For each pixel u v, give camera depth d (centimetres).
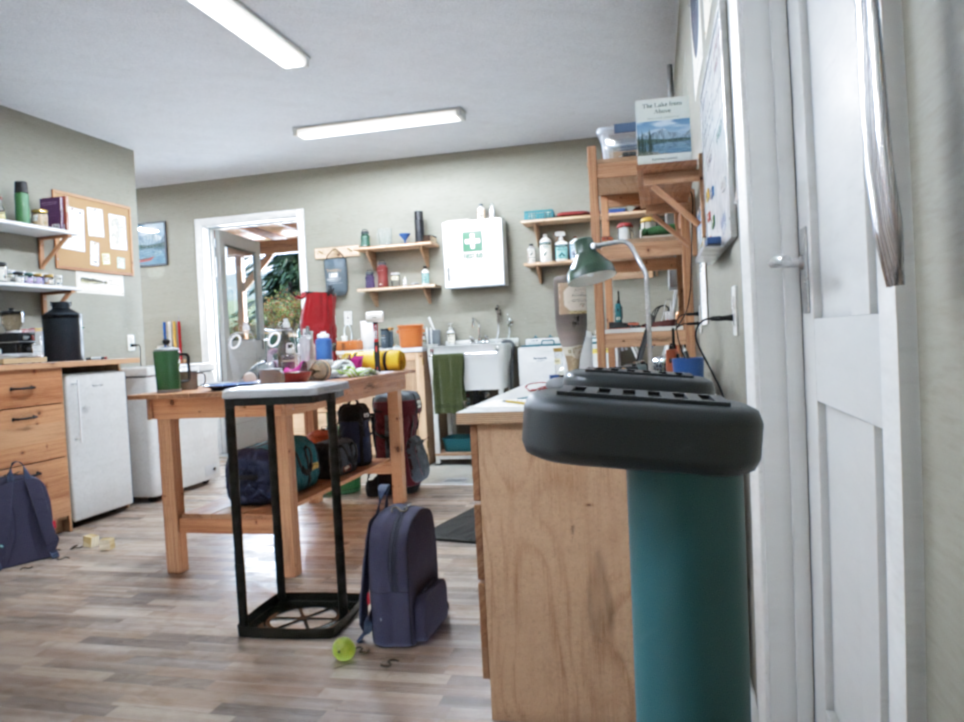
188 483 498.9
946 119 47.1
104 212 516.1
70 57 374.6
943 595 51.2
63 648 236.4
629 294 581.7
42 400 381.9
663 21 370.7
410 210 618.7
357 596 267.9
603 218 411.2
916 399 54.6
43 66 383.7
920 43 50.7
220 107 467.4
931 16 48.4
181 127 503.9
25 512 339.3
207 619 257.9
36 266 457.1
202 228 662.3
